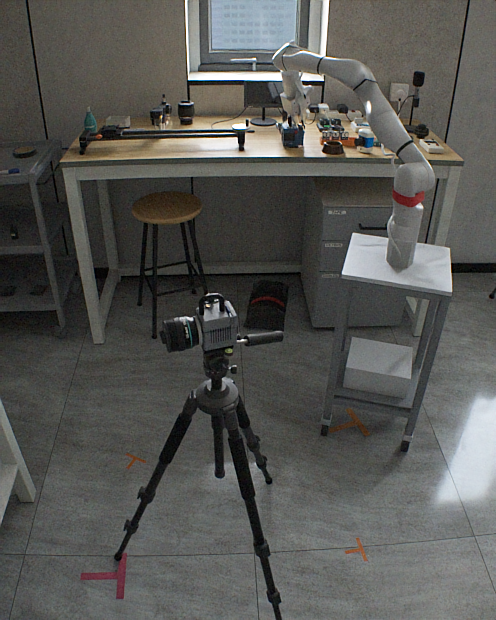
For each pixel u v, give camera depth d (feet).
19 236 7.777
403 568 5.403
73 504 5.994
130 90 8.019
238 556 5.530
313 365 8.041
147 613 4.988
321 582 5.291
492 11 7.506
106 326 8.743
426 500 6.101
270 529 5.804
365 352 6.641
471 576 5.297
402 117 8.486
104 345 8.348
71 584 5.196
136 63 7.784
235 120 8.074
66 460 6.511
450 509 5.991
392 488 6.249
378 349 6.691
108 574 5.304
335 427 7.034
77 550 5.519
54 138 8.373
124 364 7.996
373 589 5.218
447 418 7.170
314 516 5.943
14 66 7.651
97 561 5.426
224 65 8.458
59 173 8.728
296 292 9.622
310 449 6.740
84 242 7.316
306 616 4.994
